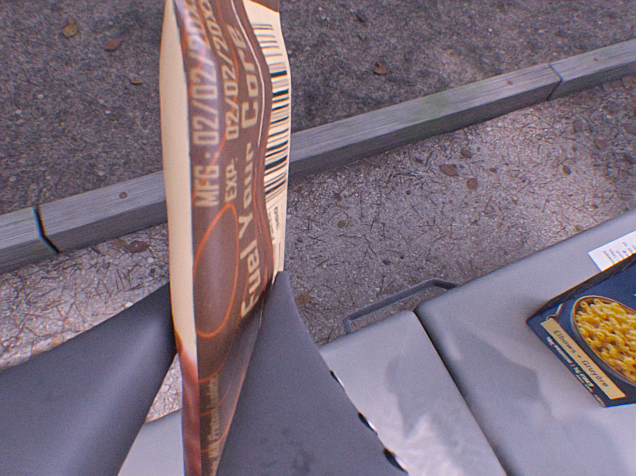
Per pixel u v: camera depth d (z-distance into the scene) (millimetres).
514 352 440
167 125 78
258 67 94
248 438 67
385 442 389
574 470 395
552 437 407
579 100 1735
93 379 76
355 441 68
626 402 396
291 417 71
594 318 377
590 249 508
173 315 93
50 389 73
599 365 400
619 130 1688
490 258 1361
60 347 83
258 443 66
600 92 1777
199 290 88
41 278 1174
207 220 83
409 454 386
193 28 71
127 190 1201
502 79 1580
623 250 512
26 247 1126
